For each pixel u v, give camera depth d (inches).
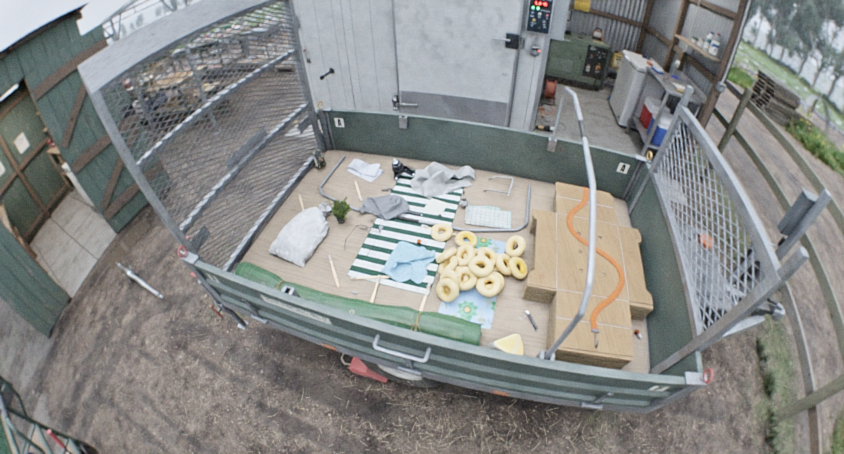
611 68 155.48
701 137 36.91
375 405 58.92
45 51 34.39
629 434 52.25
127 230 90.84
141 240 87.36
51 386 43.80
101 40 53.28
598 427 54.20
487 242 59.44
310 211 59.48
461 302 51.14
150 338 63.55
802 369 42.15
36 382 41.78
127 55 23.26
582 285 48.00
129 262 80.41
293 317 41.85
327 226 60.82
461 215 64.12
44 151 86.71
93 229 91.32
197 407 53.99
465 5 83.28
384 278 54.05
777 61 1127.96
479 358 34.19
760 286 22.07
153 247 85.15
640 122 119.93
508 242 57.26
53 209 104.34
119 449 41.23
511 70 96.41
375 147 76.68
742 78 281.33
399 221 62.95
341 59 110.59
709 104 81.72
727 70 69.23
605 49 144.23
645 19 135.17
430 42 95.70
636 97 120.83
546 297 49.37
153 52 26.85
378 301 51.20
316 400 58.81
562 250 52.74
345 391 60.56
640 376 30.44
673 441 49.32
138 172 30.65
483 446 53.46
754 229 24.32
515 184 70.74
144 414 49.56
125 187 87.30
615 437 52.27
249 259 56.43
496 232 61.15
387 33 99.20
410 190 69.07
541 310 49.99
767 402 48.99
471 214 63.73
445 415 57.72
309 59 112.51
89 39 48.72
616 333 42.20
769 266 21.12
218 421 52.79
